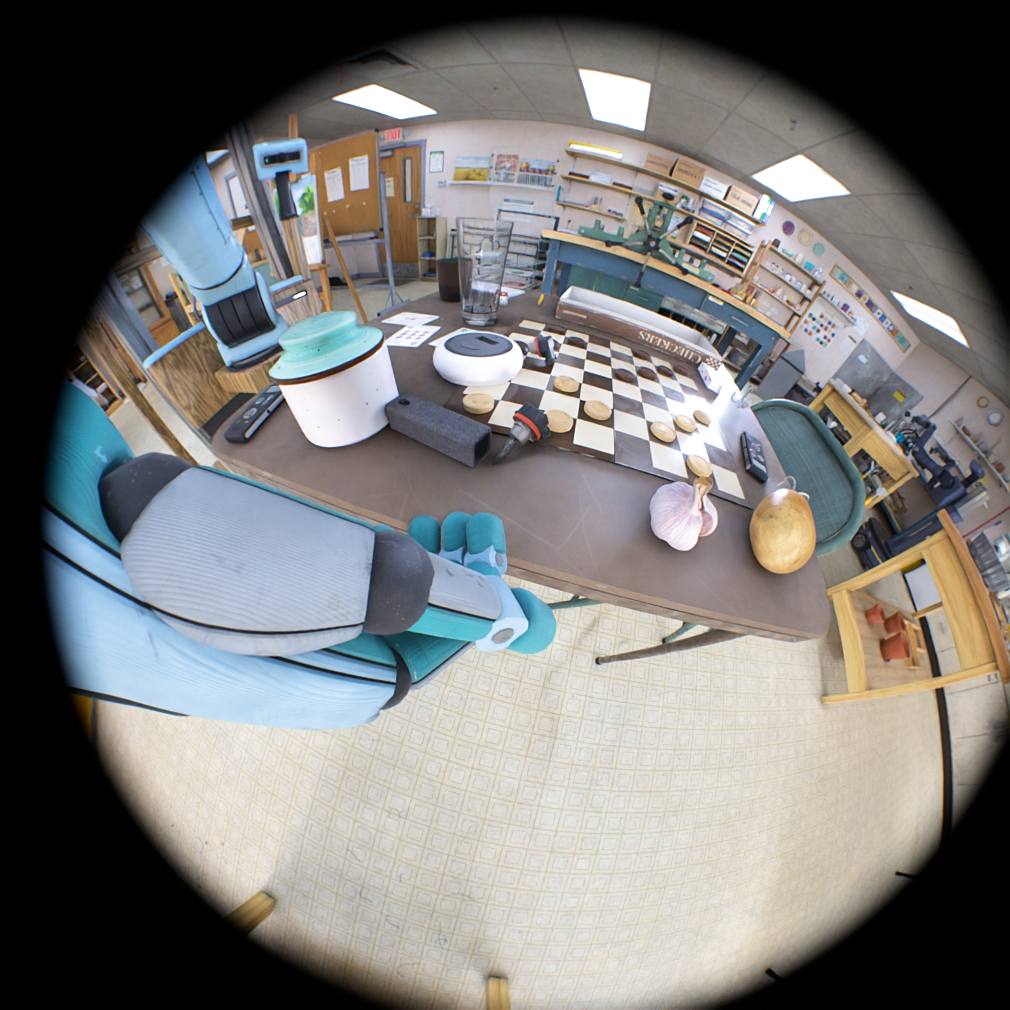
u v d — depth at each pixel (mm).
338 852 328
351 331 141
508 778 573
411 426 194
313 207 698
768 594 196
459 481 195
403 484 184
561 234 1041
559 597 901
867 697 588
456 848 429
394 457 196
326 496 167
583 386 304
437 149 1486
